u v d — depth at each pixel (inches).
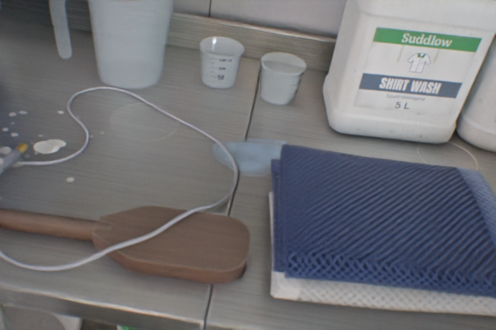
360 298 19.34
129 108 28.58
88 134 25.89
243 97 31.12
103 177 23.72
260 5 35.90
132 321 18.85
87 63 32.04
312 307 19.36
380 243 19.66
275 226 20.73
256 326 18.39
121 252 19.27
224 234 20.69
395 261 19.07
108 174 23.93
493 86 27.63
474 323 19.73
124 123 27.37
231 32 34.40
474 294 20.04
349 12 27.52
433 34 25.17
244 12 36.36
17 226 20.02
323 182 23.21
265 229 22.35
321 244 19.67
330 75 30.78
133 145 25.94
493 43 27.77
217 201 23.40
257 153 26.69
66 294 18.48
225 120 28.84
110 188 23.18
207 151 26.32
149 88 30.57
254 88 32.18
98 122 27.14
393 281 18.84
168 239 20.09
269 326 18.46
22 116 26.72
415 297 19.56
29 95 28.36
